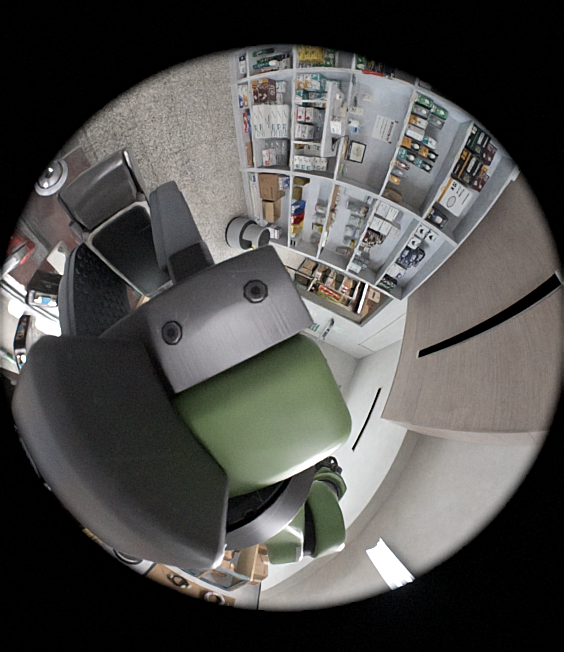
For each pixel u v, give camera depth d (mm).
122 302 53
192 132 434
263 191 1217
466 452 406
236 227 1403
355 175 856
